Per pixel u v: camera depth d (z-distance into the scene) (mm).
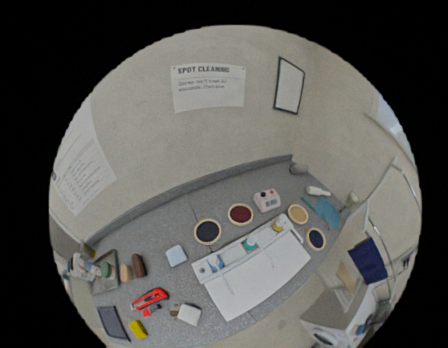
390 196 194
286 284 319
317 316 548
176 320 224
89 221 248
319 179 709
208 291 301
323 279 927
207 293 301
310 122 528
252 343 600
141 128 234
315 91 319
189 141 389
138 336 110
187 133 357
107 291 191
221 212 497
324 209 528
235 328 228
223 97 297
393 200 173
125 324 129
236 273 342
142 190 410
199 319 241
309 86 312
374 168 267
